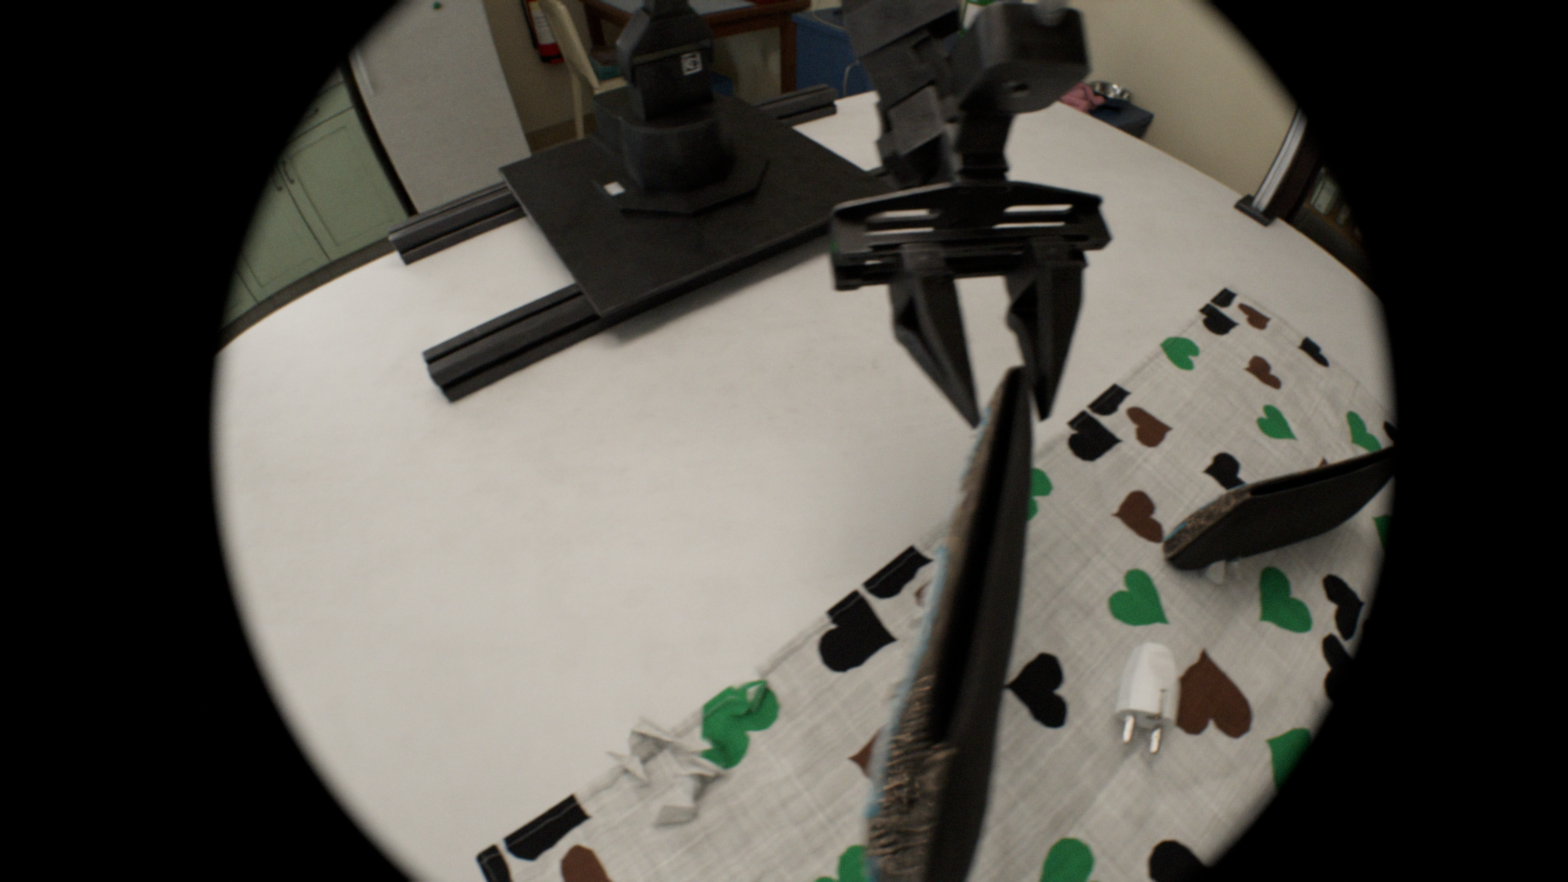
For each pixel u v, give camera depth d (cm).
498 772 29.3
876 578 37.2
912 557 38.2
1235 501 30.0
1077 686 32.7
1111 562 37.9
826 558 38.2
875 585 36.9
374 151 183.5
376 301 55.7
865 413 46.4
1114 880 25.7
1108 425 45.8
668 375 48.8
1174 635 34.4
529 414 45.9
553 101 257.6
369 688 31.6
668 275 50.4
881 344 51.6
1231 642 34.0
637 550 38.4
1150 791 28.6
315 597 35.1
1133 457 43.7
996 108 21.9
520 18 220.1
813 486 41.9
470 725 30.8
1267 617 35.0
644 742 30.4
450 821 27.3
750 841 27.6
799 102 78.6
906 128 26.8
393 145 178.2
